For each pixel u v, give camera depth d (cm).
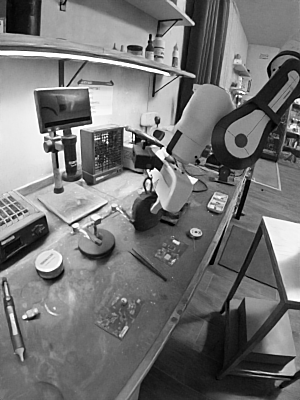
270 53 369.2
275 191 275.1
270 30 275.8
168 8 80.6
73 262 41.7
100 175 75.8
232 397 65.6
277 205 236.5
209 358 84.3
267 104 30.1
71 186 70.4
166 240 51.1
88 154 70.6
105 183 77.6
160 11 85.5
